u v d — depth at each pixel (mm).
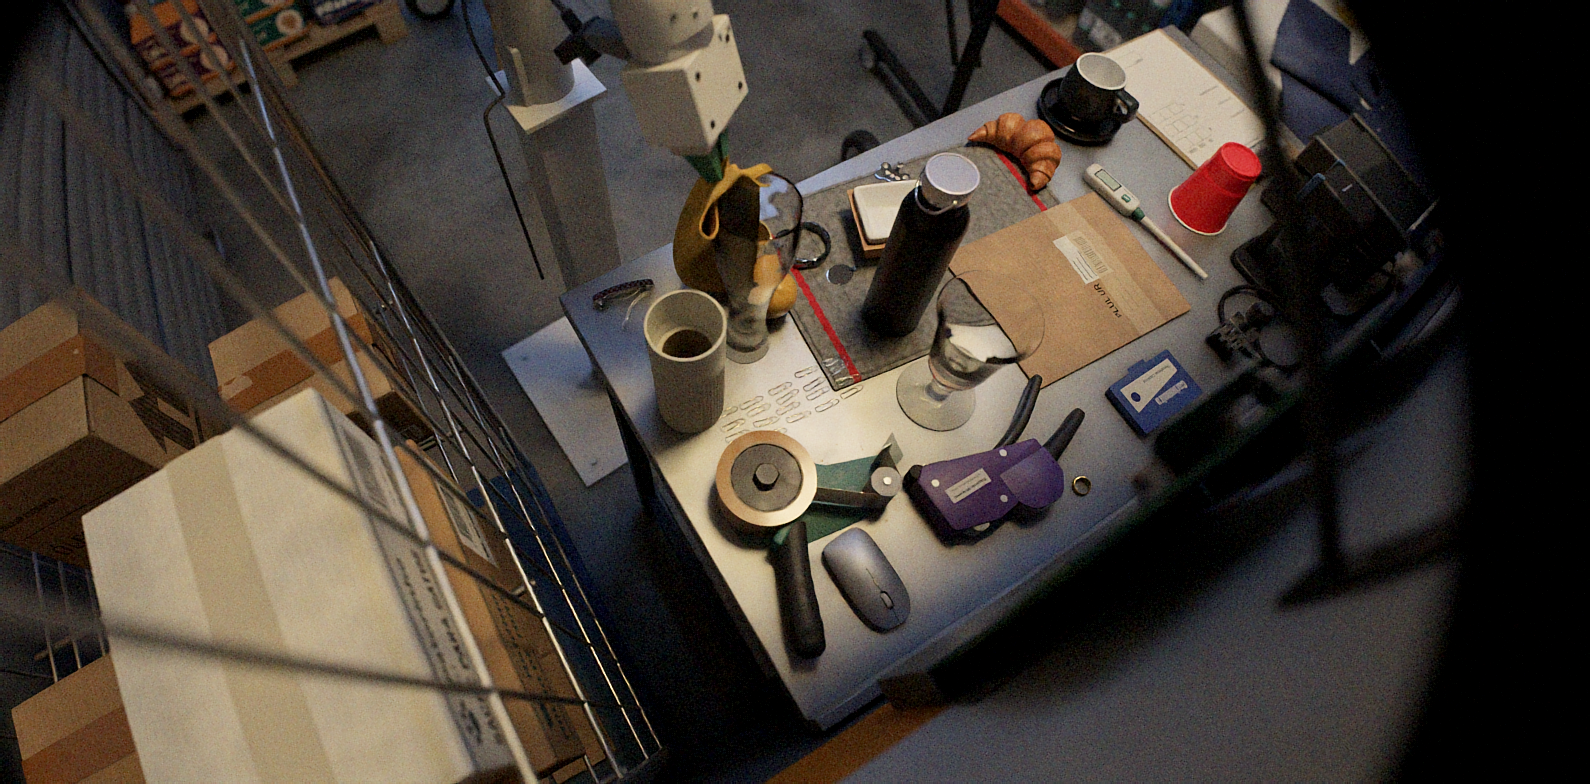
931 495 730
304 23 2191
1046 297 855
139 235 1651
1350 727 113
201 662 429
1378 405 362
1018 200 921
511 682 566
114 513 469
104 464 561
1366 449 297
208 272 1968
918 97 2067
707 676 1549
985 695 370
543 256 2000
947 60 2301
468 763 409
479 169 2135
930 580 732
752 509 709
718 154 602
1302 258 154
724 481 721
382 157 2169
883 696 651
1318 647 157
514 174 2123
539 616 625
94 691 603
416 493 630
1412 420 272
